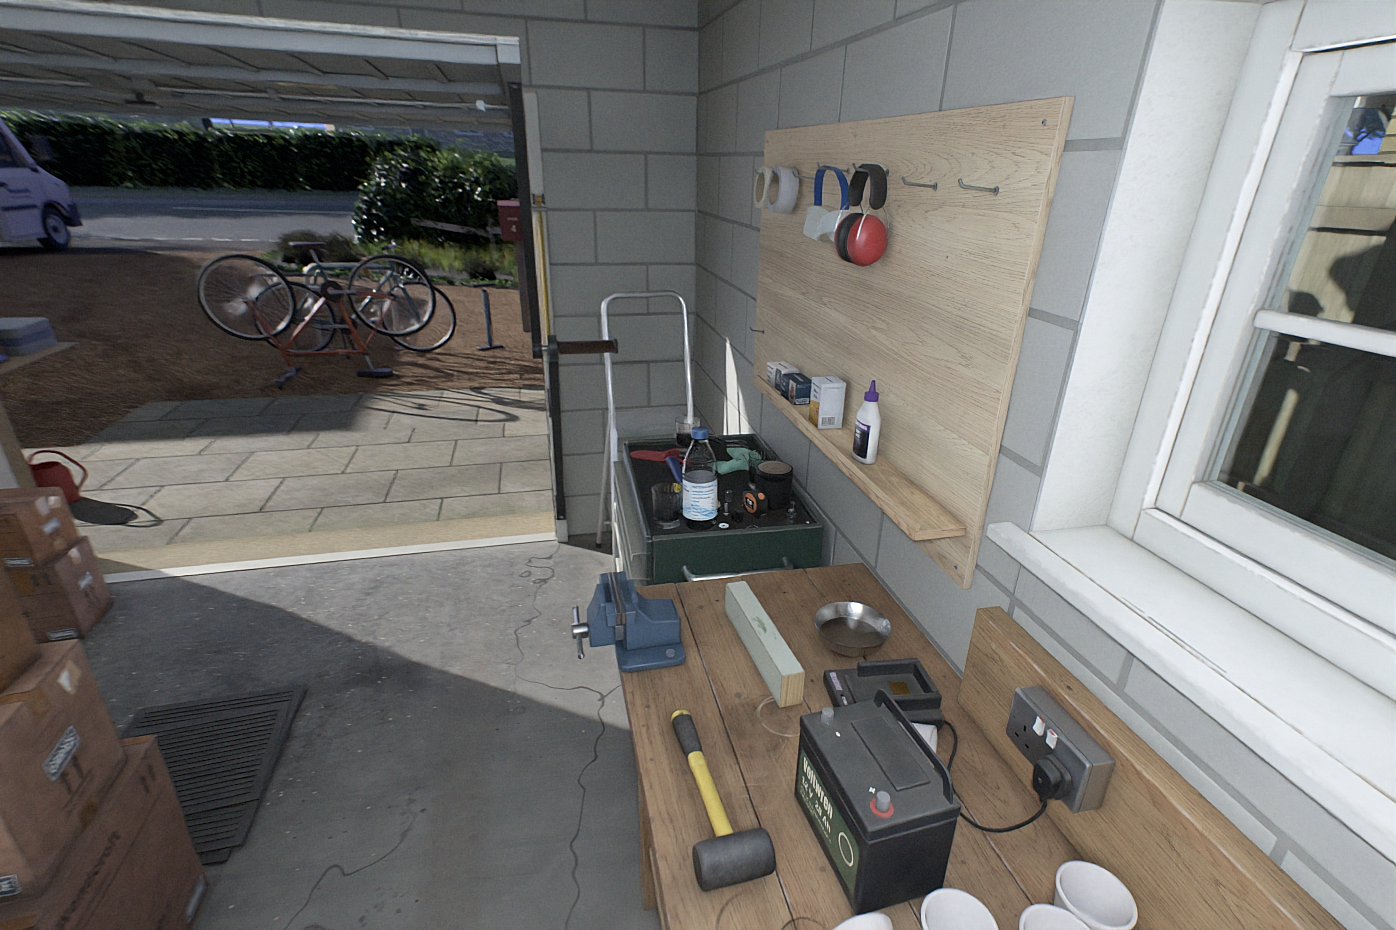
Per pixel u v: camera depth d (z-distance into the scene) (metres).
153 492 3.965
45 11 1.240
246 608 2.980
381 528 3.633
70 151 18.217
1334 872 0.713
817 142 1.734
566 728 2.385
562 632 2.865
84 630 2.786
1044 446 1.058
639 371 3.339
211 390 5.650
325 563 3.314
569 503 3.528
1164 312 1.000
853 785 0.889
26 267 10.736
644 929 1.776
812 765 0.977
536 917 1.799
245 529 3.598
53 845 1.351
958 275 1.201
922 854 0.884
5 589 1.336
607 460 3.150
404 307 8.914
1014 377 1.112
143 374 5.989
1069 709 0.979
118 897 1.494
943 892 0.845
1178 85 0.872
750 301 2.434
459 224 13.364
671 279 3.202
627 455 2.187
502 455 4.558
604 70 2.814
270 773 2.182
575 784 2.175
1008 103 1.052
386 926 1.776
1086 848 0.971
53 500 2.703
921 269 1.313
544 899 1.842
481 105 2.296
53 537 2.695
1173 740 0.880
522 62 2.741
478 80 1.866
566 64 2.776
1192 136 0.903
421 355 6.790
